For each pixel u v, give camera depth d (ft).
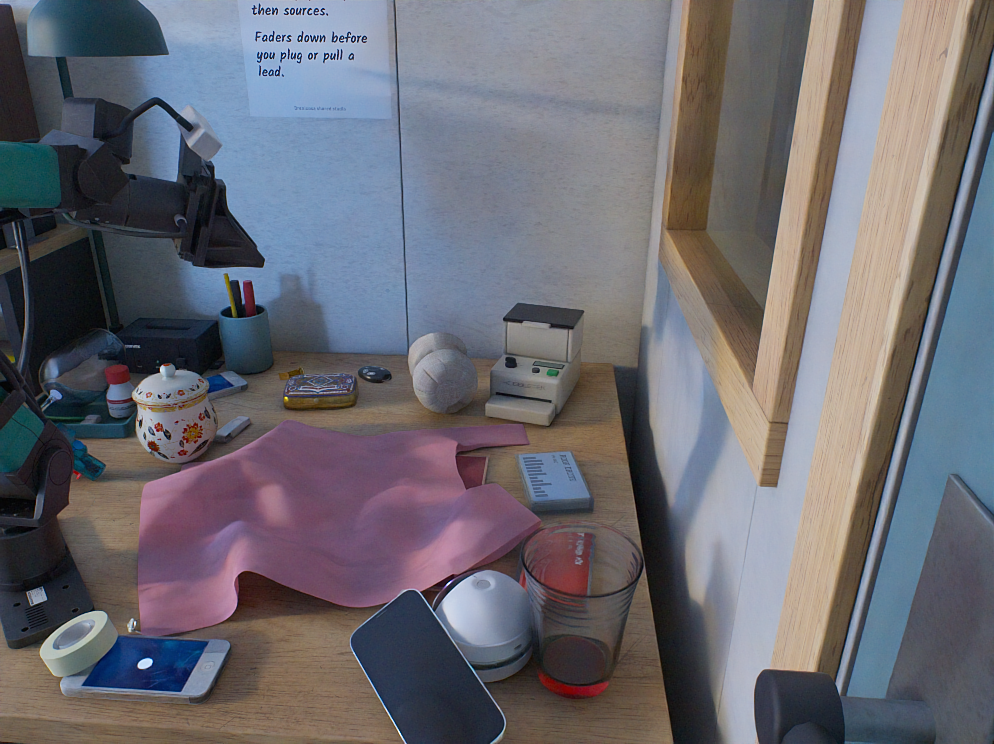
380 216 3.905
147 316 4.227
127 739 1.987
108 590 2.423
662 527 3.067
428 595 2.415
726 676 1.958
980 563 0.836
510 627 2.055
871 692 1.115
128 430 3.306
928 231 0.950
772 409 1.531
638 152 3.686
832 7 1.271
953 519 0.894
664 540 3.006
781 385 1.508
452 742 1.864
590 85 3.582
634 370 4.141
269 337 3.960
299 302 4.127
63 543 2.479
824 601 1.205
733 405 1.832
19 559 2.336
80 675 2.064
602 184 3.759
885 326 1.026
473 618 2.046
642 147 3.676
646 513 3.543
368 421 3.474
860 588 1.167
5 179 2.154
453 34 3.538
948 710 0.889
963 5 0.859
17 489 2.298
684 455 2.653
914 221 0.955
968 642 0.853
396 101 3.675
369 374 3.854
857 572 1.159
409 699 1.956
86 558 2.567
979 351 0.871
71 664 2.045
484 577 2.147
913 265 0.968
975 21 0.855
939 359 0.959
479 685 1.929
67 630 2.144
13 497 2.342
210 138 2.622
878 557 1.130
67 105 2.564
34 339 3.639
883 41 1.161
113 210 2.655
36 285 3.638
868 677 1.127
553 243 3.895
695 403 2.496
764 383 1.581
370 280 4.047
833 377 1.204
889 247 1.023
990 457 0.842
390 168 3.805
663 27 3.461
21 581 2.363
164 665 2.103
